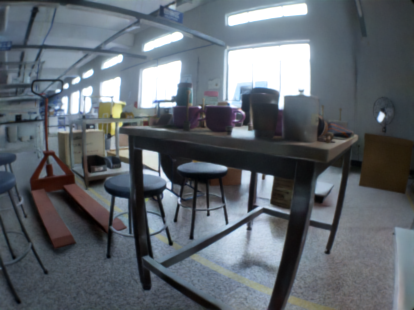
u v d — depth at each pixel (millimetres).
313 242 1357
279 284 462
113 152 4051
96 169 2442
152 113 8214
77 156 3165
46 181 1895
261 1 4859
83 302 743
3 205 1479
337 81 4049
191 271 1098
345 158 1101
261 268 1122
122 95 9633
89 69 12469
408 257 843
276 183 2035
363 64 3574
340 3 3549
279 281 462
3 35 4432
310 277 994
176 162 2208
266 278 1030
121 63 9575
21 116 3222
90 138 3301
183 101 891
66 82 16589
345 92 3969
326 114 4331
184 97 889
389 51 3086
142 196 853
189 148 617
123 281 954
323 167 503
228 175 2693
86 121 2154
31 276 786
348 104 3965
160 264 842
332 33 3887
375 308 632
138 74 8660
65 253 1082
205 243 1063
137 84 8750
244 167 509
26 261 887
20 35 4989
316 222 1247
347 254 1149
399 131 3246
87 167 2232
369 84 3571
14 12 4025
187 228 1597
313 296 842
